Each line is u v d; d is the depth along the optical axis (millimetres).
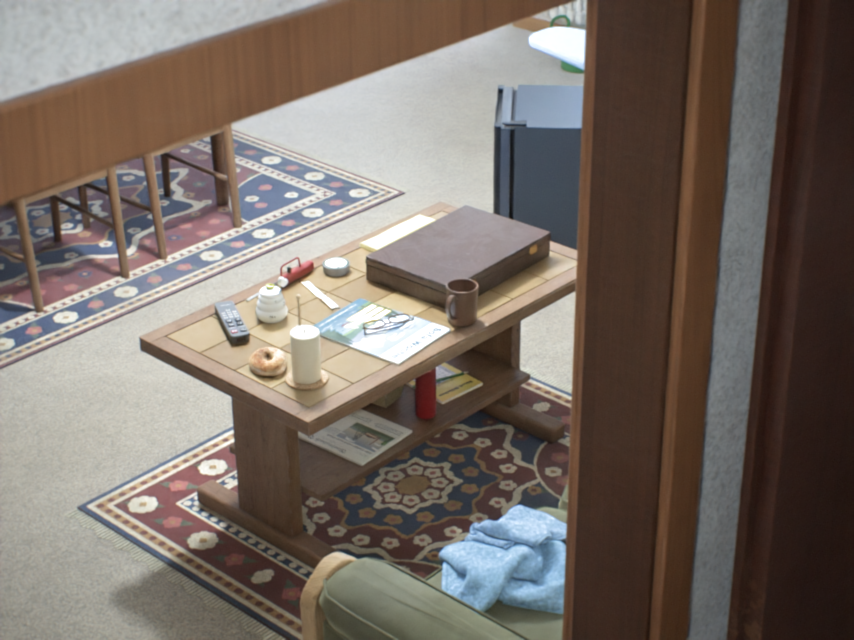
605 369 1851
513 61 7415
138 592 3959
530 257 4325
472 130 6659
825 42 1591
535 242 4323
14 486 4368
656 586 1925
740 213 1812
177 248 5661
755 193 1823
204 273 5487
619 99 1701
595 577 1985
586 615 2020
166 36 1124
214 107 1156
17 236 5752
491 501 4286
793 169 1671
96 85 1072
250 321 4071
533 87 5646
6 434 4600
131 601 3928
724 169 1723
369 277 4261
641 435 1848
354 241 4482
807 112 1634
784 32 1760
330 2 1219
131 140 1109
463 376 4471
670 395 1804
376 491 4329
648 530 1894
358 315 4084
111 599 3935
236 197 5759
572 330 5136
